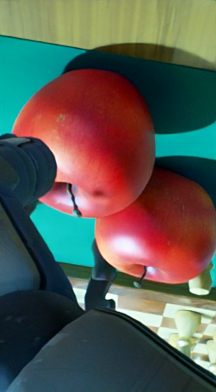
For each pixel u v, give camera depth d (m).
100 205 0.287
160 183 0.348
